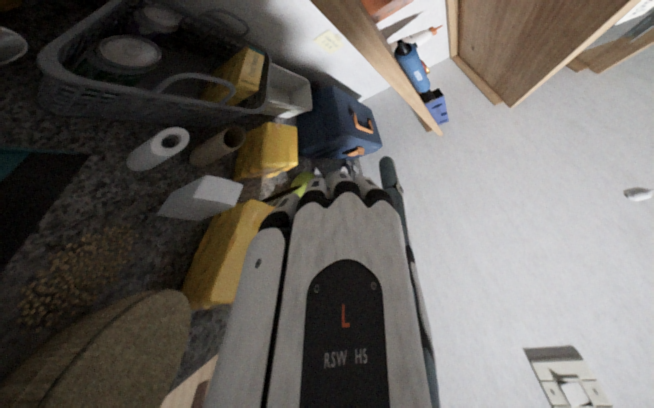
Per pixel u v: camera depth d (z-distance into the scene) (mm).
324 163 604
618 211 434
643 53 550
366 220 82
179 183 282
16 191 178
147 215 240
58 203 194
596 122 525
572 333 387
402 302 61
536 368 384
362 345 51
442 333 470
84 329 136
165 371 135
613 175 464
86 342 123
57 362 121
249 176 349
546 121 580
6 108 197
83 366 114
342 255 69
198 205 240
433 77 855
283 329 52
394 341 53
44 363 125
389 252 72
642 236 404
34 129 205
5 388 131
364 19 107
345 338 51
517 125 611
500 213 527
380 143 708
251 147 369
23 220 175
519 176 547
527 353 400
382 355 50
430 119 396
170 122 304
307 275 63
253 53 388
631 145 474
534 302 428
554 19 290
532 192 517
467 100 729
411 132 774
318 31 508
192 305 198
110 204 221
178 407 566
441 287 511
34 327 158
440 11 586
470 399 406
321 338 51
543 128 575
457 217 568
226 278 212
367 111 780
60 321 167
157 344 138
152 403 126
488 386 403
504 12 388
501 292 458
